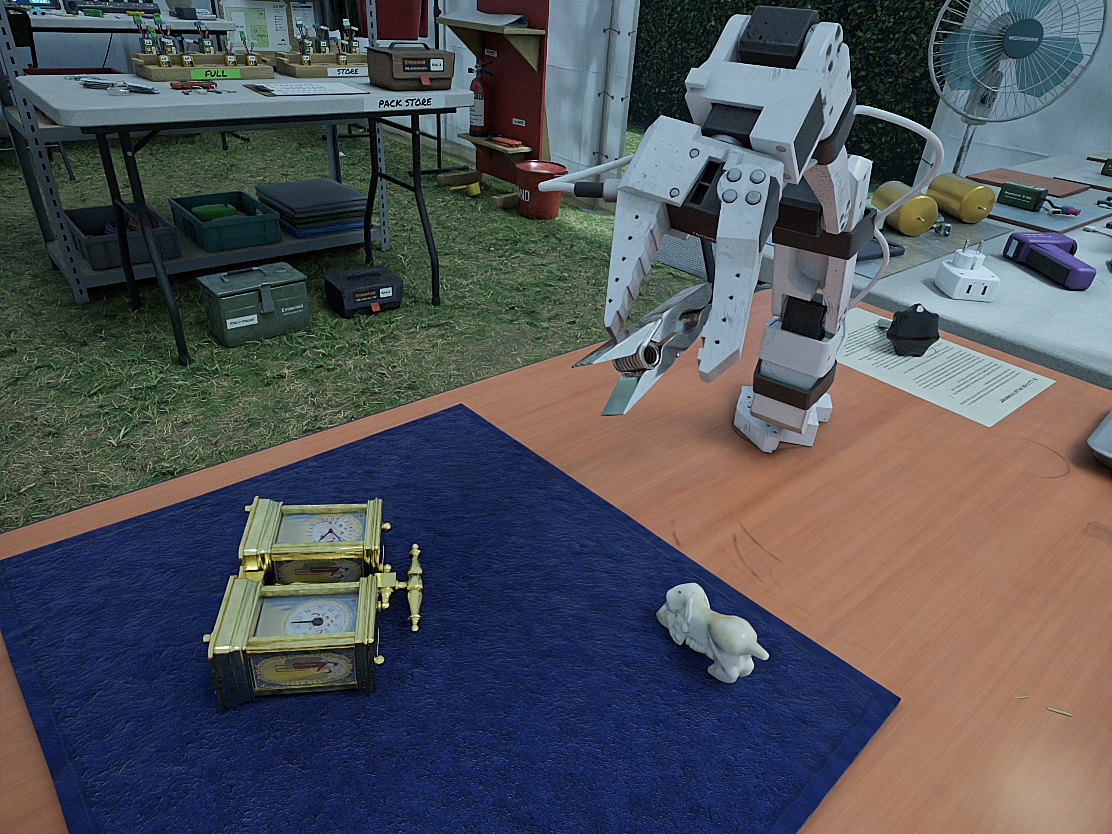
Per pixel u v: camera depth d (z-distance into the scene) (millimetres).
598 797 341
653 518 530
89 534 471
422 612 432
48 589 429
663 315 319
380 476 545
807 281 538
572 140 3974
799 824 336
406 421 622
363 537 432
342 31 4535
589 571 471
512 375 706
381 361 2313
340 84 2334
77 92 1919
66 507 1616
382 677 390
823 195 418
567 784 345
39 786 332
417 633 418
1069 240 1125
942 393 732
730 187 309
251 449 1852
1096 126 2230
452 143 4837
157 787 331
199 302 2616
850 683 407
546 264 3206
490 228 3612
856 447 632
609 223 3823
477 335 2527
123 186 3836
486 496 532
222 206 2966
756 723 380
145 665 388
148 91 1981
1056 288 1041
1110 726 399
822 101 326
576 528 507
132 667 386
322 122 2795
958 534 536
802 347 554
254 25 4866
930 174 431
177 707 367
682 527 523
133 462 1773
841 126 368
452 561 471
